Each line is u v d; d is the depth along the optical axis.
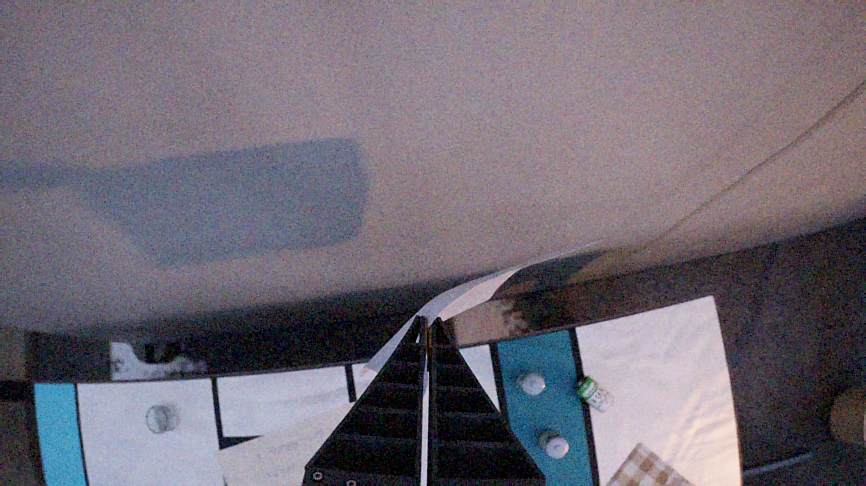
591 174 0.394
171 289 0.587
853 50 0.197
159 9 0.142
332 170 0.315
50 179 0.233
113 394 0.669
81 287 0.513
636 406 0.607
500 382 0.637
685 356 0.620
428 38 0.197
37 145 0.195
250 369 1.385
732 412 0.584
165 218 0.337
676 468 0.571
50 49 0.135
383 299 0.922
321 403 0.647
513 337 0.654
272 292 0.694
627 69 0.235
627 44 0.211
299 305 0.866
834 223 1.079
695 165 0.397
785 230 0.976
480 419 0.135
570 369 0.633
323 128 0.259
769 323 1.277
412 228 0.476
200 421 0.649
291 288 0.683
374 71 0.215
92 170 0.239
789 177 0.491
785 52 0.212
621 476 0.577
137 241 0.375
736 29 0.194
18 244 0.319
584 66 0.230
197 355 1.409
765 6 0.171
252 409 0.650
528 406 0.623
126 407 0.661
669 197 0.512
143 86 0.181
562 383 0.628
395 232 0.481
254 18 0.163
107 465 0.631
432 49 0.205
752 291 1.316
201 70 0.185
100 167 0.238
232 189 0.309
